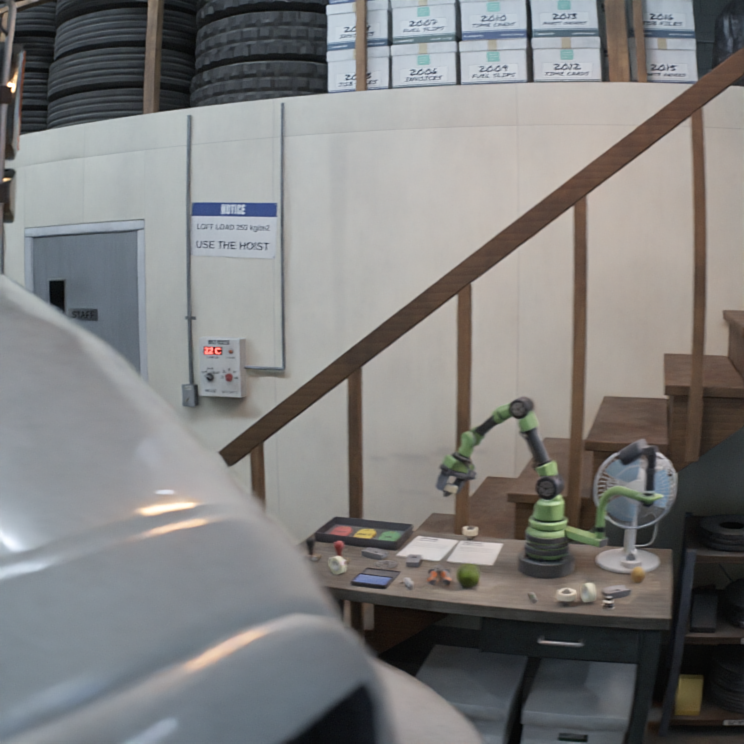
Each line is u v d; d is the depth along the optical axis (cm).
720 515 300.0
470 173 380.9
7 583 46.6
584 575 252.6
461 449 267.4
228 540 64.0
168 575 56.4
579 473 280.5
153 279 442.8
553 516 252.9
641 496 224.5
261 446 320.7
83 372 84.9
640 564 252.3
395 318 295.1
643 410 335.2
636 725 225.0
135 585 53.5
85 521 56.4
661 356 362.4
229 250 425.1
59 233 461.7
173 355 444.1
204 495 68.5
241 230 421.6
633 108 352.5
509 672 264.5
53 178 459.0
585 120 360.4
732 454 356.1
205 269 431.5
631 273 362.5
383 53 402.3
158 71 438.0
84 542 53.8
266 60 444.9
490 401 390.8
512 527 317.5
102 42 462.3
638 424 307.2
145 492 63.8
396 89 387.1
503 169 375.7
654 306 360.9
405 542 288.5
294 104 404.7
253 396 430.9
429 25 393.2
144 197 439.2
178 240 434.9
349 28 406.6
